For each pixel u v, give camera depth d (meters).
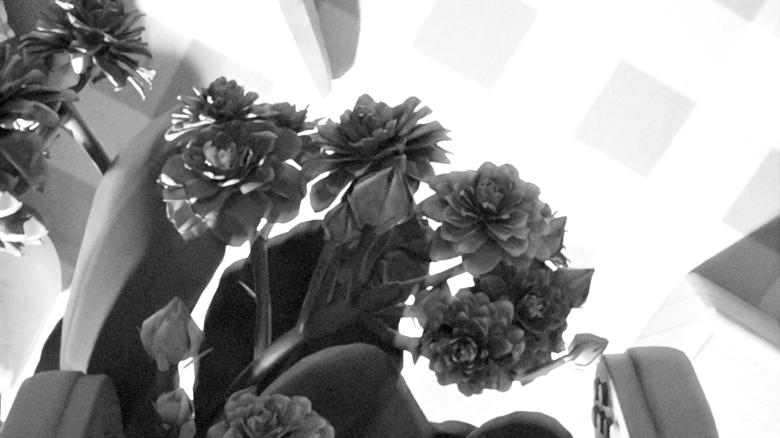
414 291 0.148
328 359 0.157
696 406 0.137
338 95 0.446
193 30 0.436
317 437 0.130
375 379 0.150
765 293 0.479
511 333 0.134
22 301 0.406
